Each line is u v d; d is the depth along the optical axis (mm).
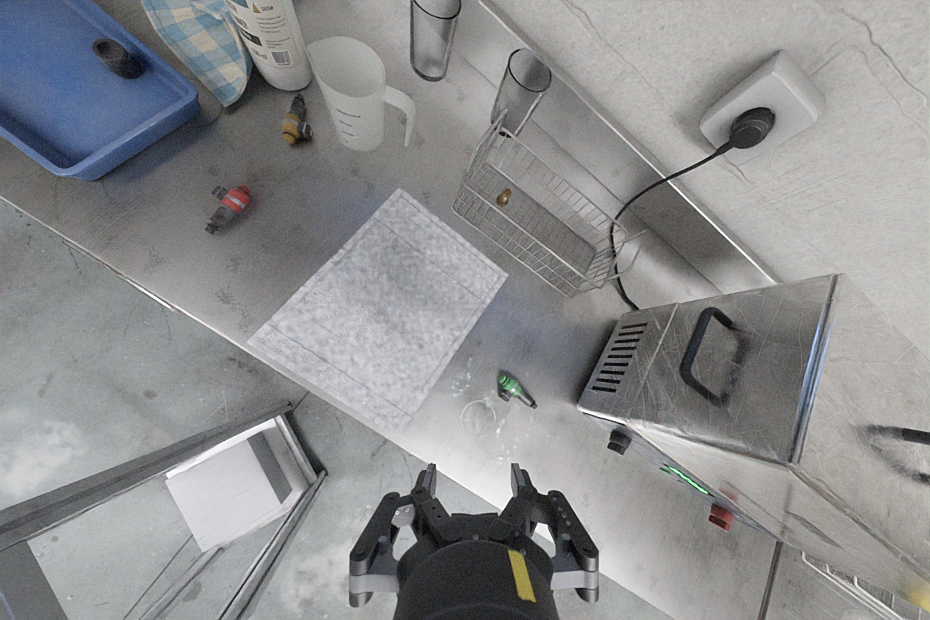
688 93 394
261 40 345
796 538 356
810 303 262
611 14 373
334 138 423
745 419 248
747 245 520
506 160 503
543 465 444
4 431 896
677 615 474
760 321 290
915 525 236
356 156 429
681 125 429
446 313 429
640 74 406
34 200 319
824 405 224
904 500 236
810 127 357
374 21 468
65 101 336
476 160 396
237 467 850
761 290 310
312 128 416
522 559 125
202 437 614
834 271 475
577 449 464
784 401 233
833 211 412
